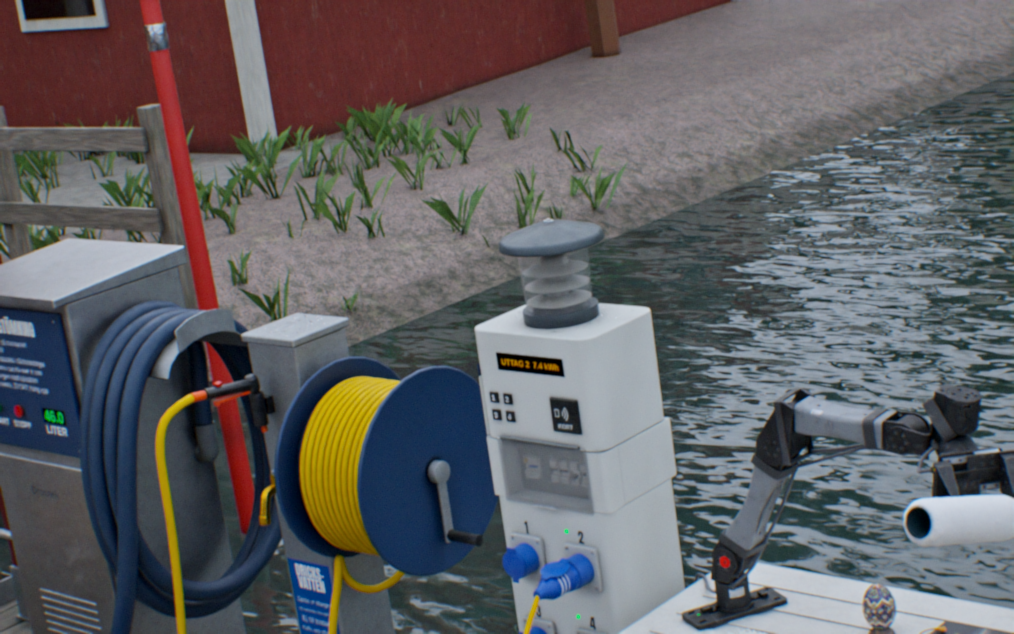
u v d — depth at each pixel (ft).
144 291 15.150
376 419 12.915
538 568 12.290
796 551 20.757
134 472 14.228
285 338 13.642
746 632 11.198
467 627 20.018
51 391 14.983
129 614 14.512
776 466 10.874
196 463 15.660
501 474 12.323
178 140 21.668
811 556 20.566
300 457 13.450
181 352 15.470
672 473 12.256
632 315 11.907
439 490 13.356
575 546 12.011
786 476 11.005
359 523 13.177
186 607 15.067
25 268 15.622
